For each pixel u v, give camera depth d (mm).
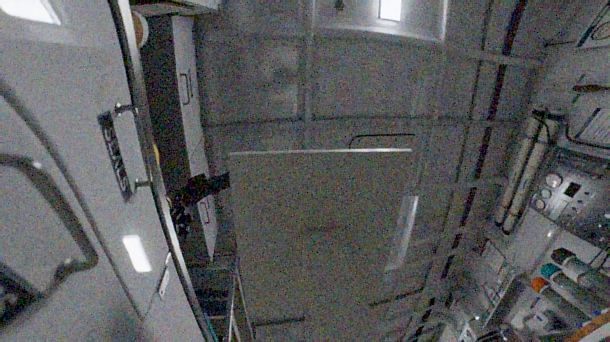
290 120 1536
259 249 557
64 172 227
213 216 1537
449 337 2992
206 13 1116
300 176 502
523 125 1889
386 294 2502
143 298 352
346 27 1362
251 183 487
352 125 1598
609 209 1353
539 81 1727
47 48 218
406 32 1449
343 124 1583
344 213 562
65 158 226
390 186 558
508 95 1809
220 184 805
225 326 1096
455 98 1716
